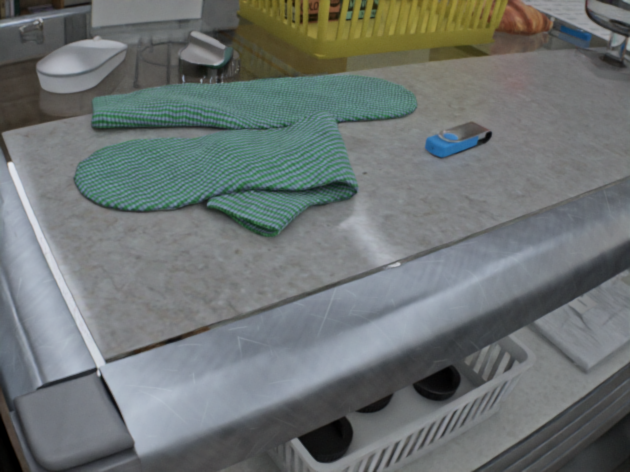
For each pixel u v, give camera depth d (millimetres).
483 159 449
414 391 682
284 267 324
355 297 308
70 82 473
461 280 329
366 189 396
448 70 601
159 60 3112
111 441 225
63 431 223
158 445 240
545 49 3217
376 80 544
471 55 3693
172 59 3136
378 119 486
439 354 321
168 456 243
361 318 297
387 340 299
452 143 442
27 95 2659
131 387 247
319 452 587
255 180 363
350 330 291
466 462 611
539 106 553
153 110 432
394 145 451
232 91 493
